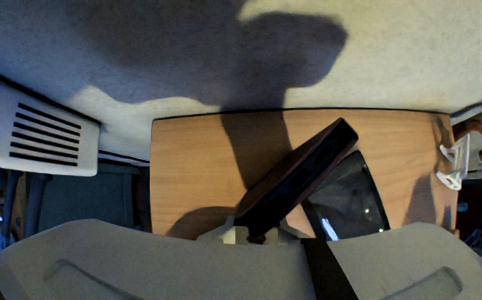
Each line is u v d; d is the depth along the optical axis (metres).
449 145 0.196
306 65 0.144
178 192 0.241
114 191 0.820
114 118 0.247
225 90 0.192
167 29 0.097
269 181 0.107
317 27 0.096
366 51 0.111
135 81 0.155
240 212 0.083
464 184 0.607
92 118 0.234
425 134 0.211
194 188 0.240
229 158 0.242
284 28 0.101
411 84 0.145
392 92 0.175
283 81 0.174
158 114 0.251
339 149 0.084
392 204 0.202
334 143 0.084
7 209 0.149
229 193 0.234
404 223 0.192
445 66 0.088
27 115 0.109
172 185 0.244
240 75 0.163
